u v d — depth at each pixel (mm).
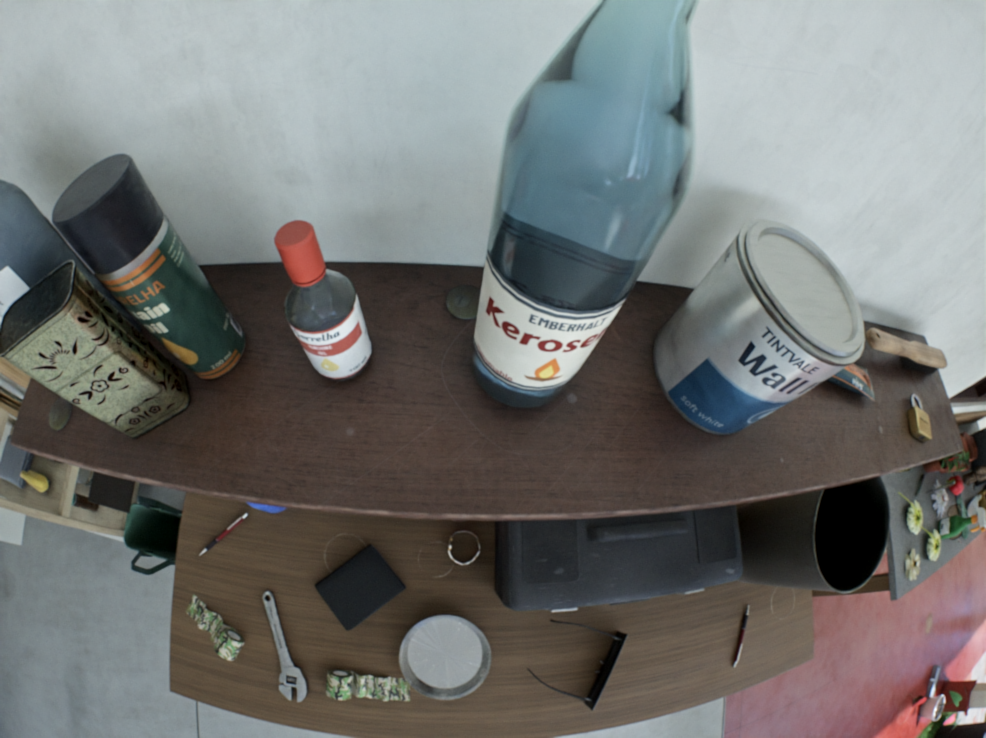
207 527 616
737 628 586
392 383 266
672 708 514
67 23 91
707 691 526
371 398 260
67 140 162
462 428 255
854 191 202
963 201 159
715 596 620
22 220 126
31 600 968
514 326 184
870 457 263
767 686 1130
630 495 241
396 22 149
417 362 275
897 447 270
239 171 224
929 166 151
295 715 478
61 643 924
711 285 218
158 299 174
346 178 239
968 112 92
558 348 188
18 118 126
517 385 231
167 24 121
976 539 1364
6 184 113
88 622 1025
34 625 911
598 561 491
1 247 115
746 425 250
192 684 468
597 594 469
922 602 1211
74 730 710
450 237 292
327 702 499
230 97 174
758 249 184
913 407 284
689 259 300
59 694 781
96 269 139
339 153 221
